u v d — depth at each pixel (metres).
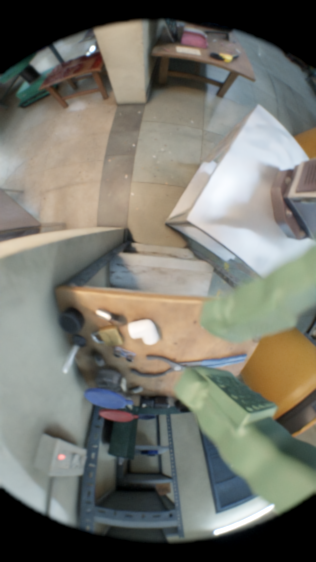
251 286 0.055
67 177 0.790
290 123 0.529
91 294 0.229
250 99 0.484
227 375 0.058
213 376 0.053
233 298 0.063
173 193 0.913
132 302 0.238
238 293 0.062
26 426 0.081
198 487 0.490
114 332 0.242
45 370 0.184
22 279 0.149
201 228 0.332
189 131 0.716
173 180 0.877
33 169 0.695
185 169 0.847
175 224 0.620
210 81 0.363
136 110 0.611
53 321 0.234
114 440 0.290
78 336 0.256
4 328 0.108
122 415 0.284
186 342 0.280
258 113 0.184
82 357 0.288
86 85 0.373
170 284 0.642
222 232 0.337
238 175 0.281
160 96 0.550
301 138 0.501
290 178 0.232
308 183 0.167
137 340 0.270
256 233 0.340
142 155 0.790
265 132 0.215
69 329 0.225
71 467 0.085
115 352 0.265
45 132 0.558
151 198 0.919
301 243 0.354
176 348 0.285
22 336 0.142
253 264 0.374
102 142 0.714
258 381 1.047
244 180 0.286
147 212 0.955
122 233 0.864
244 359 0.313
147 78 0.341
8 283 0.120
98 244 0.474
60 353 0.248
